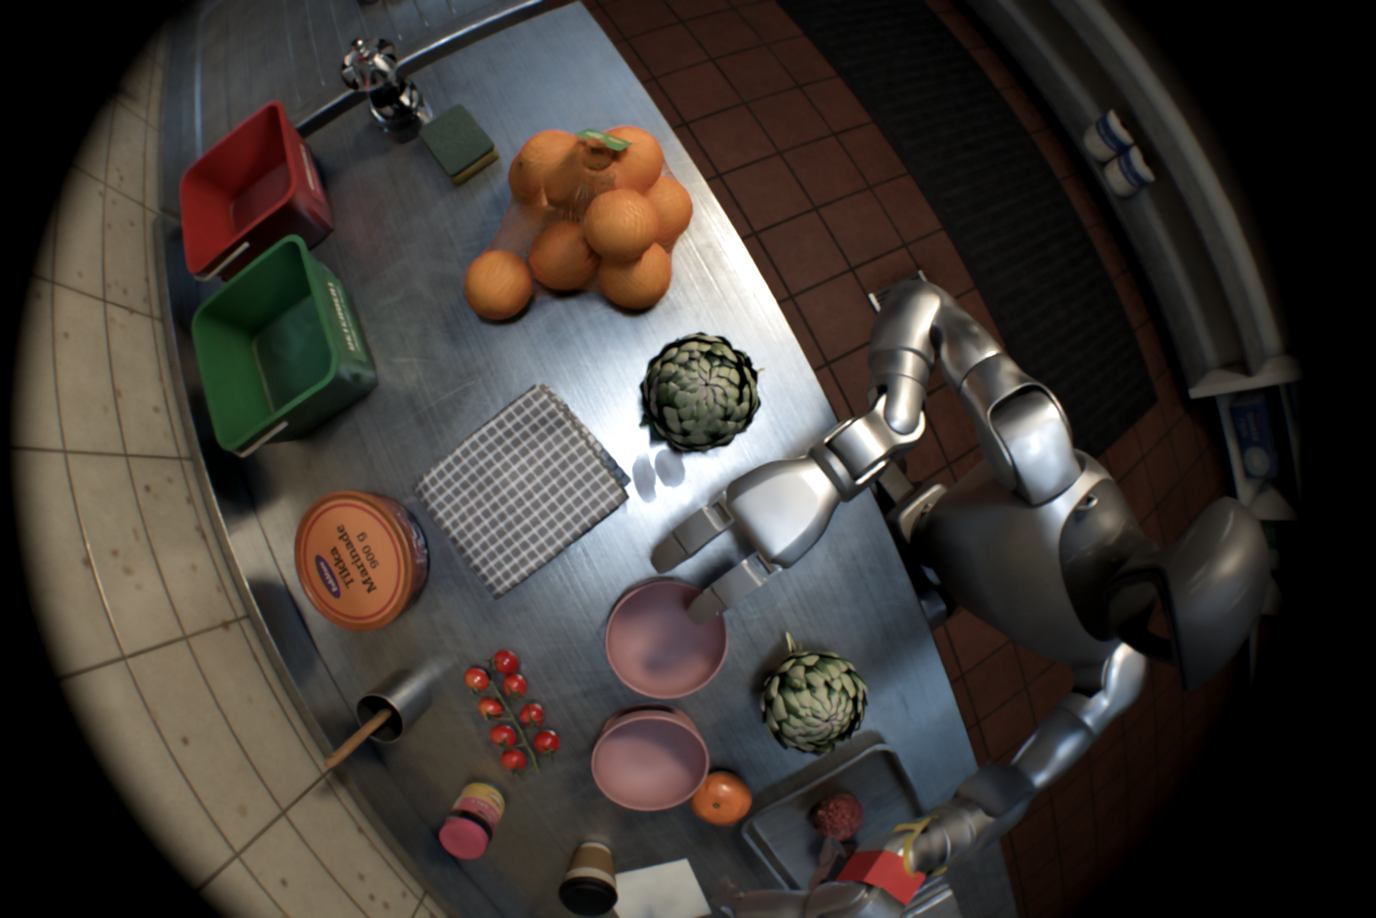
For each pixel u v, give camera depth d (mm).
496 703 595
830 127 1598
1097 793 1490
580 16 663
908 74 1614
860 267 1572
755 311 643
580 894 497
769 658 622
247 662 490
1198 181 1132
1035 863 1470
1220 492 1569
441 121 617
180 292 583
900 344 530
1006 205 1593
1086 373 1569
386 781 583
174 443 516
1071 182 1617
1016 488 451
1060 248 1592
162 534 441
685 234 646
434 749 607
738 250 646
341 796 508
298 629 593
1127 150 1319
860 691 509
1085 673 440
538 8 682
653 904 598
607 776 581
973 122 1610
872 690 622
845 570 629
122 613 334
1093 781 1494
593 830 605
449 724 609
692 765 590
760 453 634
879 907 300
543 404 558
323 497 552
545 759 610
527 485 563
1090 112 1469
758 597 626
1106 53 1155
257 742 434
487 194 645
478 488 560
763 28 1617
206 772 338
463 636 616
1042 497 421
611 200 497
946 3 1655
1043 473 419
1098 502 403
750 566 492
